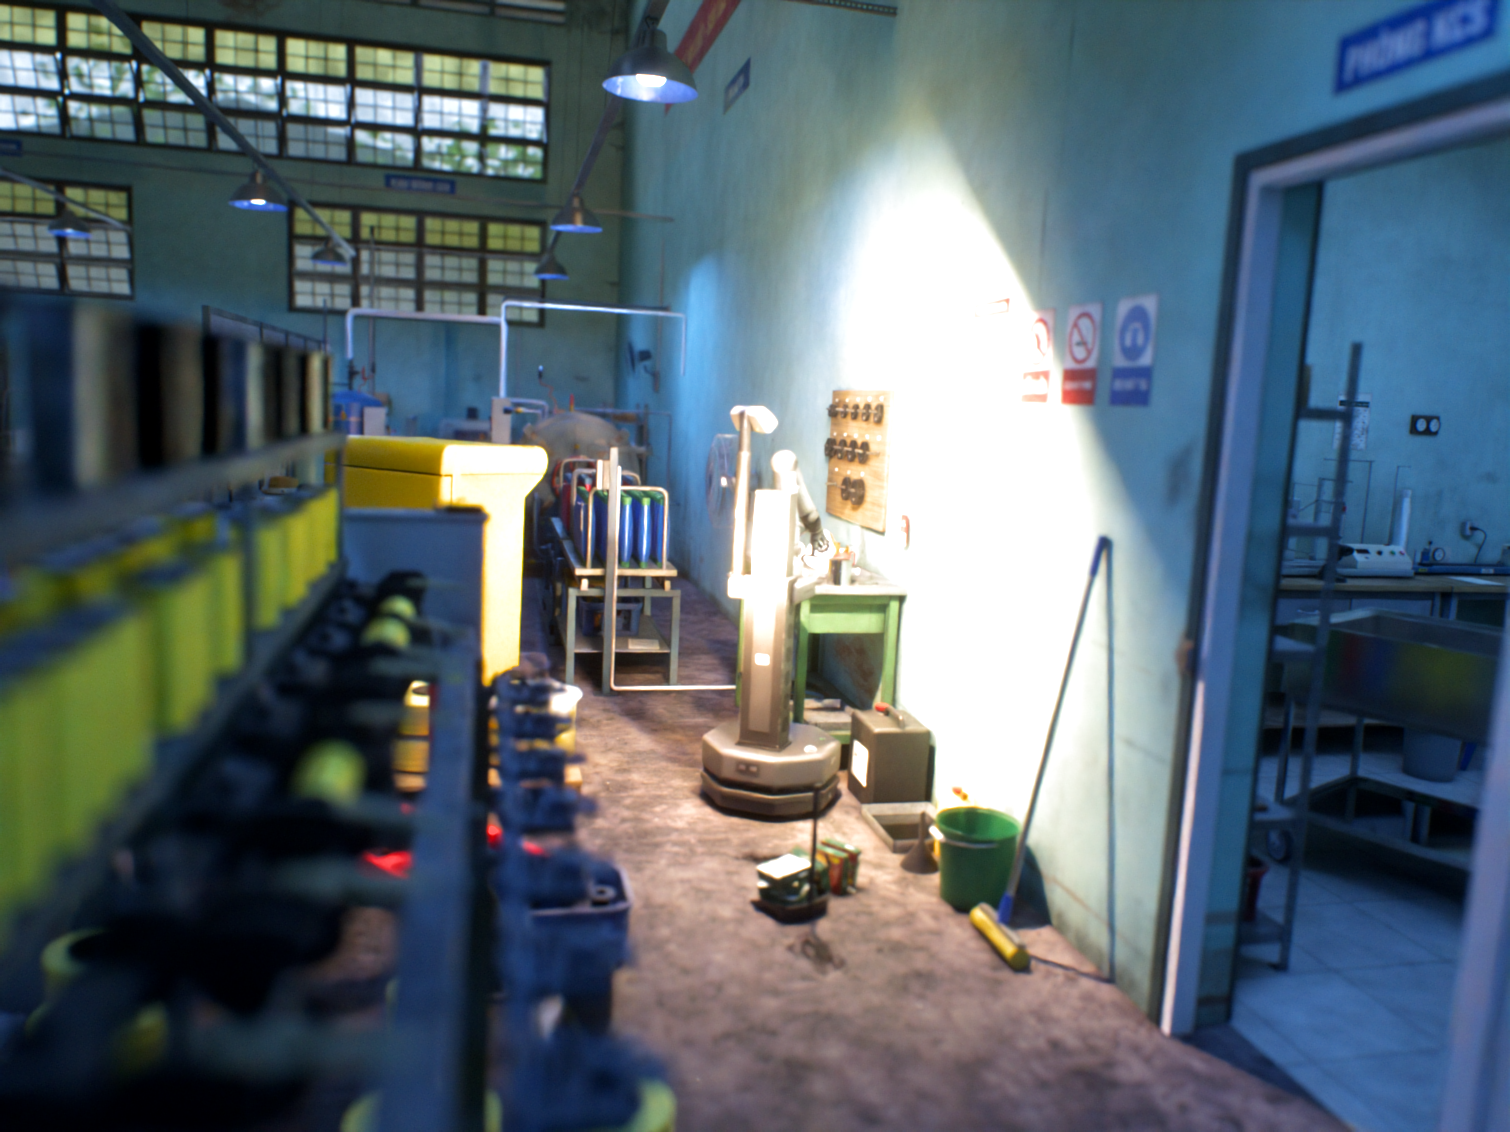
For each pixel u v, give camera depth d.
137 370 1.238
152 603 1.262
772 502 4.150
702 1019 2.830
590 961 1.395
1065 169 3.458
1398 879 3.945
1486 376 5.961
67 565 1.355
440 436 14.513
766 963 3.130
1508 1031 1.816
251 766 1.359
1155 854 2.933
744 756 4.179
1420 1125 2.541
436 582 2.481
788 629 4.207
